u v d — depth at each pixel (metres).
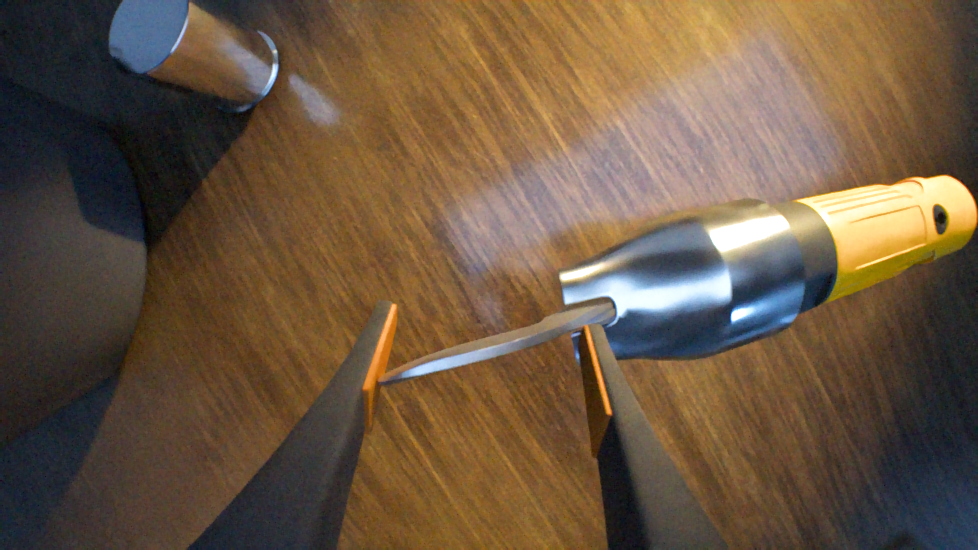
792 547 0.358
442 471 0.377
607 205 0.353
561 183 0.355
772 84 0.336
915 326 0.337
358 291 0.372
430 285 0.367
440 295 0.367
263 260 0.377
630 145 0.349
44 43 0.384
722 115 0.341
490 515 0.376
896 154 0.329
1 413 0.225
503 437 0.371
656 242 0.156
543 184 0.356
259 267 0.377
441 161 0.360
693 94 0.342
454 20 0.352
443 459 0.376
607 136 0.350
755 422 0.354
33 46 0.386
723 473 0.359
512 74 0.352
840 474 0.351
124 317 0.342
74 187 0.275
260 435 0.388
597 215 0.354
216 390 0.389
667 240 0.156
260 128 0.370
